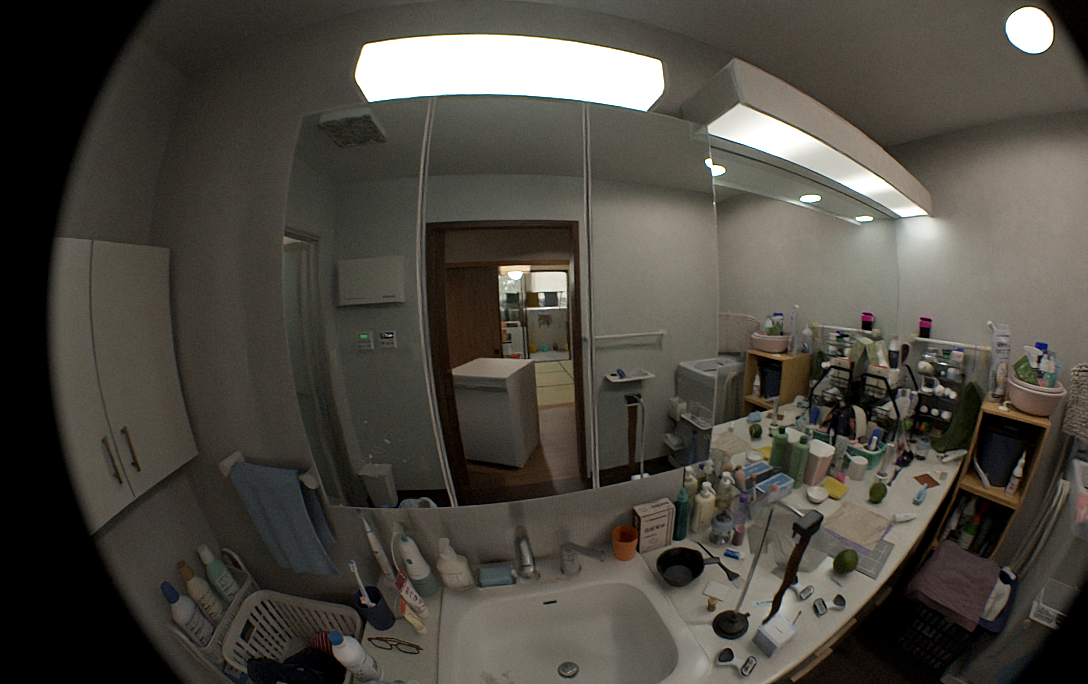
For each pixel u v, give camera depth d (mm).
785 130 617
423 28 494
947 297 936
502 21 555
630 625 576
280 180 440
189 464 340
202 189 334
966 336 836
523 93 495
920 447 829
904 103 712
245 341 442
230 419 423
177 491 266
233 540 389
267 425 470
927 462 793
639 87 493
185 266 338
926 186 952
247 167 393
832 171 808
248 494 380
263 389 466
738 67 494
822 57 660
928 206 915
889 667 363
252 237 429
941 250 941
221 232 386
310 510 477
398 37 478
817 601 432
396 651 334
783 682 428
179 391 324
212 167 338
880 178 725
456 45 373
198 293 368
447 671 320
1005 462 452
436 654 360
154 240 260
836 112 970
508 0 546
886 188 832
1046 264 376
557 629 568
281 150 427
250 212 417
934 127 757
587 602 613
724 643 405
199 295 370
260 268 447
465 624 471
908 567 826
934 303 1012
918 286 1099
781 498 879
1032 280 462
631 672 435
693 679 326
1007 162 465
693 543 750
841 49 586
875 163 695
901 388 1072
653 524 724
